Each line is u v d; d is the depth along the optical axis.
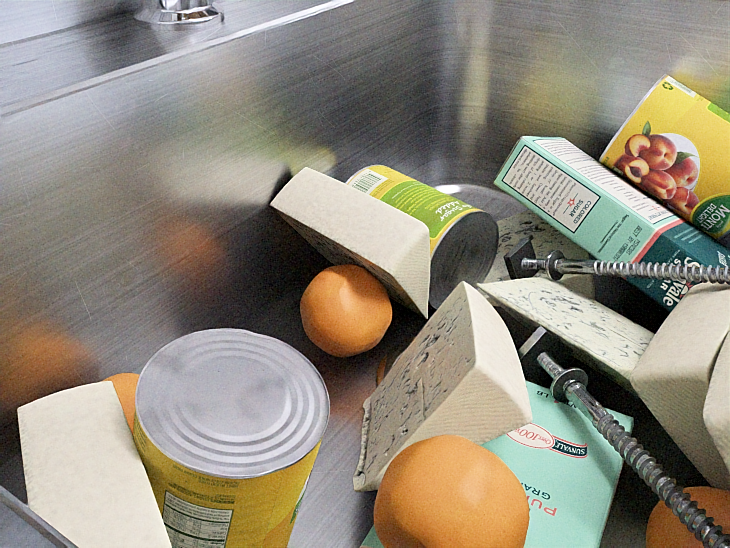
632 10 0.506
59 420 0.268
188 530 0.258
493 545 0.240
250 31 0.397
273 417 0.263
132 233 0.362
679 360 0.322
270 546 0.282
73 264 0.336
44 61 0.341
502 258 0.519
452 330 0.348
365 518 0.344
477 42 0.580
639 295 0.504
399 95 0.553
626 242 0.435
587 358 0.381
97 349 0.363
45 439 0.259
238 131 0.408
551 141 0.488
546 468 0.316
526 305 0.388
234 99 0.398
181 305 0.407
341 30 0.466
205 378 0.270
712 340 0.326
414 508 0.242
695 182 0.460
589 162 0.485
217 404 0.261
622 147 0.478
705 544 0.260
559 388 0.346
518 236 0.533
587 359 0.388
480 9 0.567
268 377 0.279
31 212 0.310
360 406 0.408
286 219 0.458
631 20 0.509
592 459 0.322
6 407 0.326
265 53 0.410
